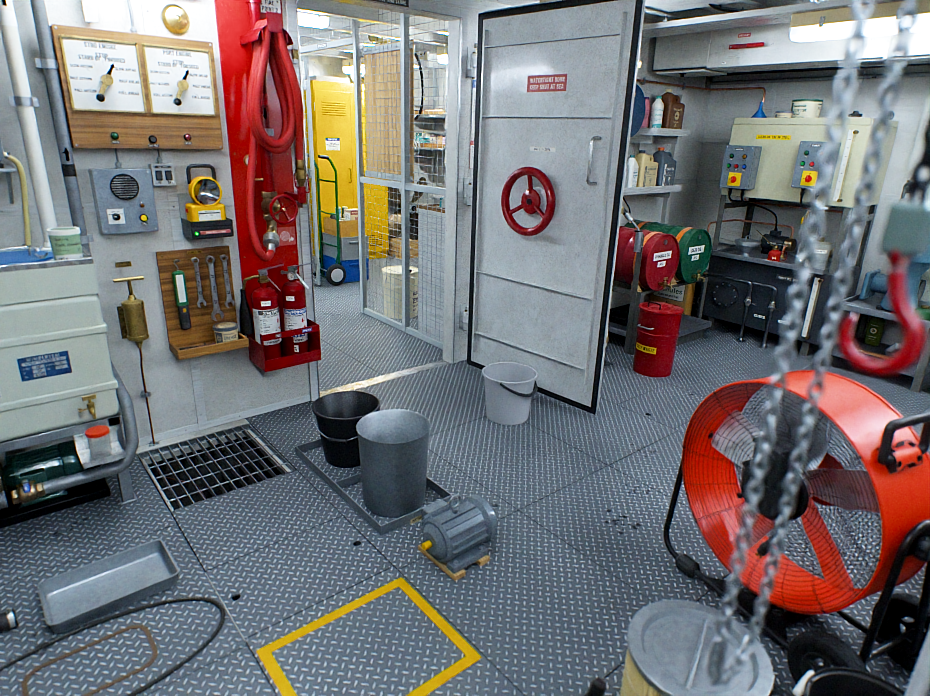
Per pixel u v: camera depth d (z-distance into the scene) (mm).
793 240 4280
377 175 4210
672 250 3962
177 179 2472
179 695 1515
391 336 4209
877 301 3941
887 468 1437
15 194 2151
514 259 3245
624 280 4032
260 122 2387
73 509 2226
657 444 2836
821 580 1808
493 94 3103
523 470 2580
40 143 2090
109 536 2087
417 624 1756
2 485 2110
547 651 1678
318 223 6221
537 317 3217
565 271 3019
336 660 1629
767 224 4413
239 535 2113
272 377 2996
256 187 2673
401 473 2168
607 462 2665
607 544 2128
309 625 1739
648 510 2330
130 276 2462
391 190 6987
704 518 1917
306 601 1829
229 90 2492
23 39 2048
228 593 1851
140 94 2231
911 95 3744
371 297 5174
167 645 1658
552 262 3065
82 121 2143
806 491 1638
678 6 3178
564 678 1596
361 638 1702
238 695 1520
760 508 1688
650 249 3786
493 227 3304
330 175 6099
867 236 4015
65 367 2007
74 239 1947
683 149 4697
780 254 4059
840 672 1355
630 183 4088
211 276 2608
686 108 4572
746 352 4114
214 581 1897
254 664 1609
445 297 3661
